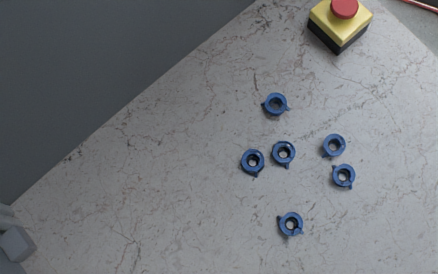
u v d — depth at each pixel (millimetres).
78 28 518
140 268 687
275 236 692
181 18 665
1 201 687
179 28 683
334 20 718
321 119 734
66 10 479
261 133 732
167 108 749
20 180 683
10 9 418
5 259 654
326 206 700
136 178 722
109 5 526
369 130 727
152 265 688
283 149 716
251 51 768
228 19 774
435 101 734
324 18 719
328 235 689
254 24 780
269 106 723
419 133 722
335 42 730
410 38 764
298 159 720
